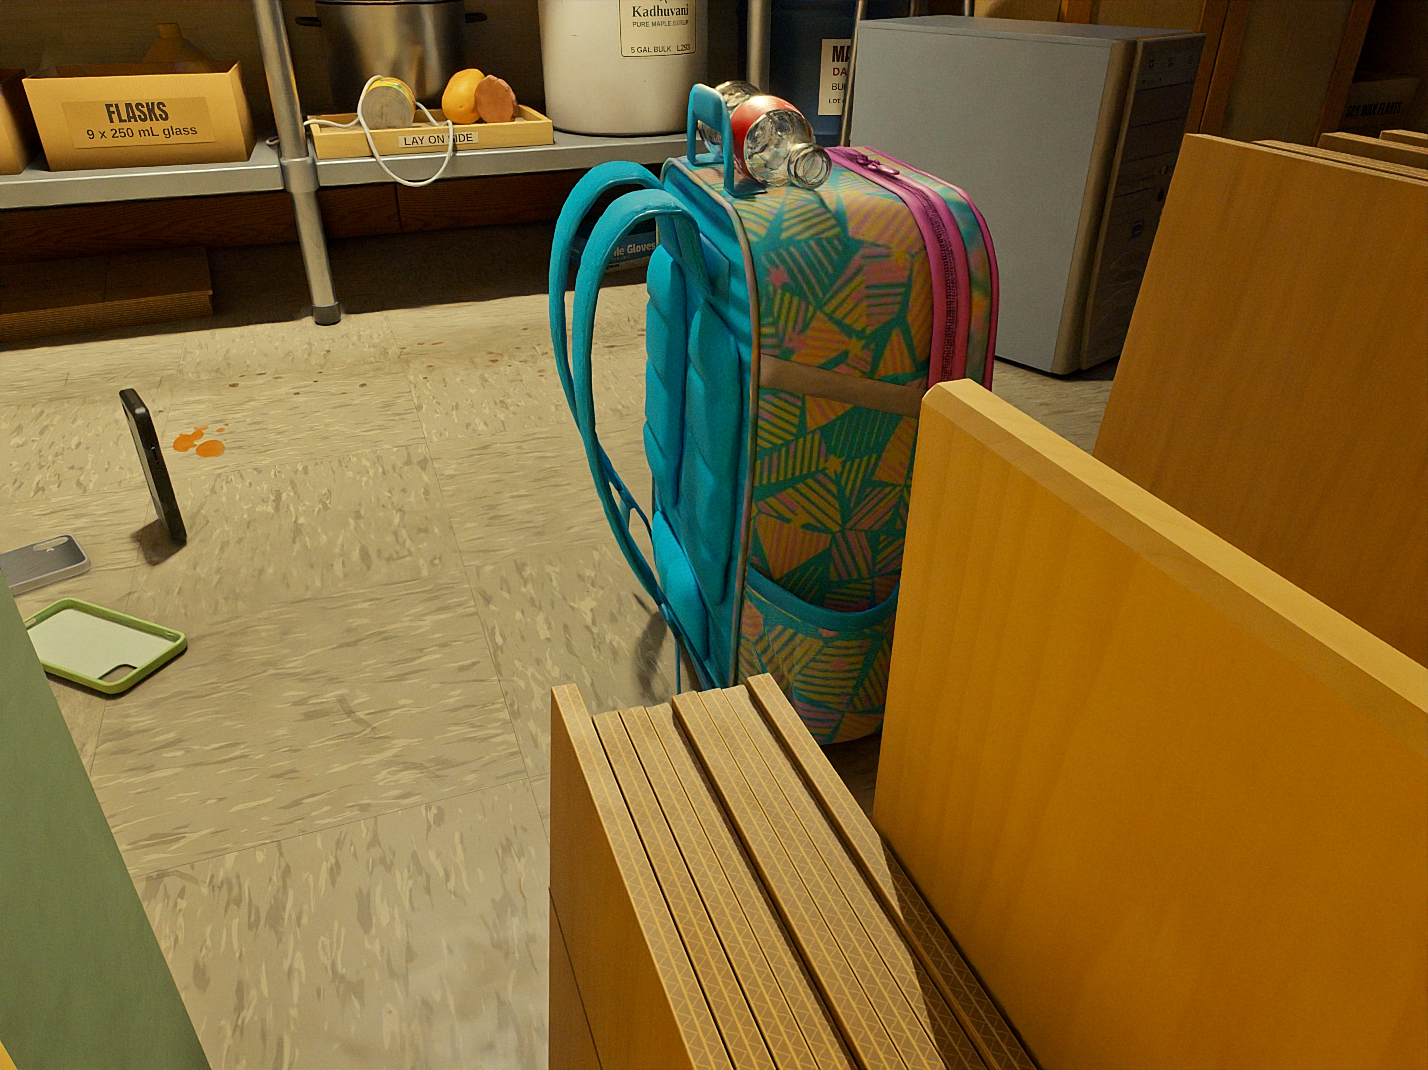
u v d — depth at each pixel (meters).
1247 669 0.120
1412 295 0.206
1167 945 0.142
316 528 1.061
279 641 0.891
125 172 1.420
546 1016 0.582
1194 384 0.260
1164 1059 0.147
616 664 0.863
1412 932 0.105
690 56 1.657
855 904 0.211
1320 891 0.115
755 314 0.580
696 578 0.778
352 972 0.606
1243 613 0.120
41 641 0.885
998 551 0.164
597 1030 0.257
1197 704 0.128
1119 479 0.146
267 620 0.918
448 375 1.431
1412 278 0.206
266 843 0.693
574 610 0.932
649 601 0.945
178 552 1.019
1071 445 0.156
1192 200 0.254
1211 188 0.249
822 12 1.835
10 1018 0.172
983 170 1.390
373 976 0.604
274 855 0.683
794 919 0.205
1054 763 0.160
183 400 1.352
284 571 0.989
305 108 1.953
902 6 1.863
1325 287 0.223
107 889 0.232
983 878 0.187
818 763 0.244
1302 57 2.016
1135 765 0.142
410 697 0.825
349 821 0.710
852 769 0.755
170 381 1.410
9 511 1.091
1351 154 0.245
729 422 0.628
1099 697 0.146
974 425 0.166
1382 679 0.107
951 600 0.181
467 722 0.799
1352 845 0.110
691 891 0.212
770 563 0.665
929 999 0.192
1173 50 1.249
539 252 1.987
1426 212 0.202
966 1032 0.187
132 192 1.422
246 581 0.974
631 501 0.881
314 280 1.574
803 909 0.207
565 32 1.614
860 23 1.463
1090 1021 0.163
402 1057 0.560
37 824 0.199
